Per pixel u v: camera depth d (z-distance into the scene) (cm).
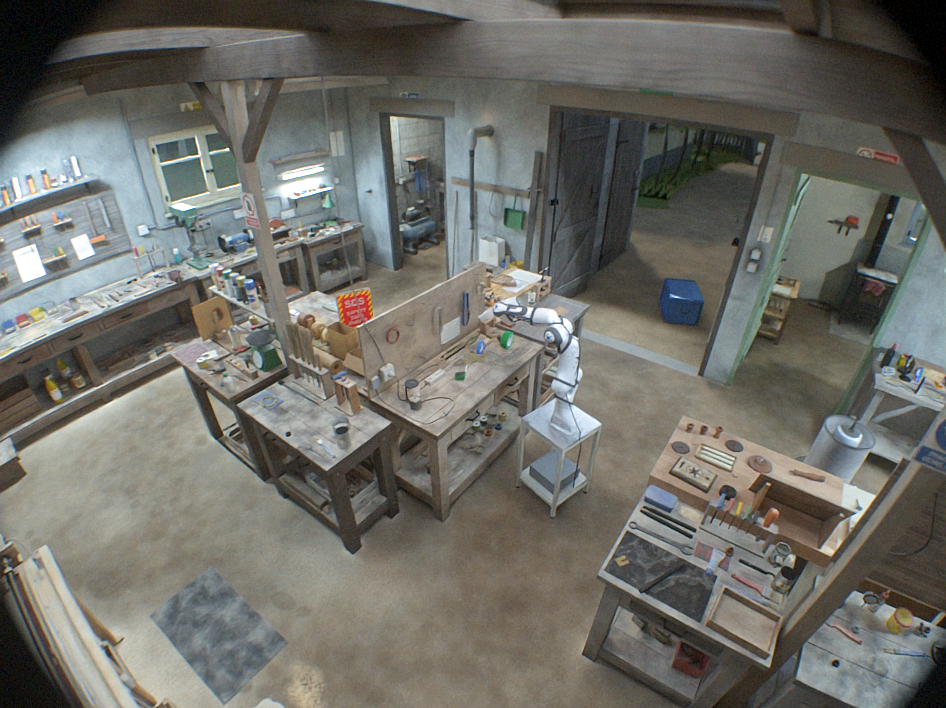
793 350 508.5
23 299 362.0
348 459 252.8
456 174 526.8
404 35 144.6
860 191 524.0
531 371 351.5
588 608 267.6
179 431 384.0
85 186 375.9
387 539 304.8
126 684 175.8
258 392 311.4
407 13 196.8
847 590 141.6
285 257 524.8
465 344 344.5
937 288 307.8
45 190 342.6
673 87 108.4
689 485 237.9
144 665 226.4
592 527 315.1
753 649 165.1
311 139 552.4
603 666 239.7
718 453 254.2
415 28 141.1
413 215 704.5
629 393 439.1
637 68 111.0
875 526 127.1
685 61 103.9
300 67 178.4
